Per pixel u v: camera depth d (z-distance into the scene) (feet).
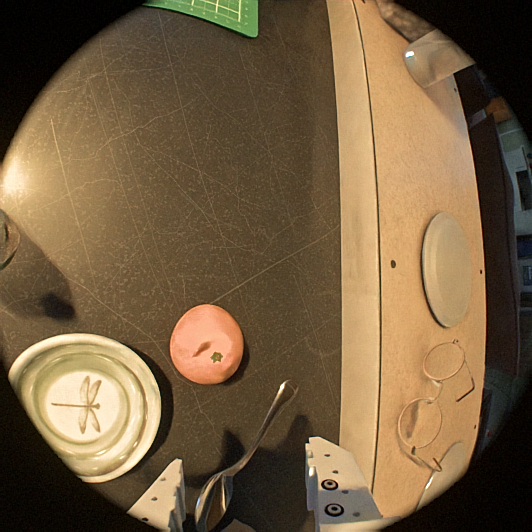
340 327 0.867
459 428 1.019
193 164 0.640
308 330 0.794
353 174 0.864
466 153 1.255
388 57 0.910
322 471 0.237
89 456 0.434
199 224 0.638
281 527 0.688
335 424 0.827
